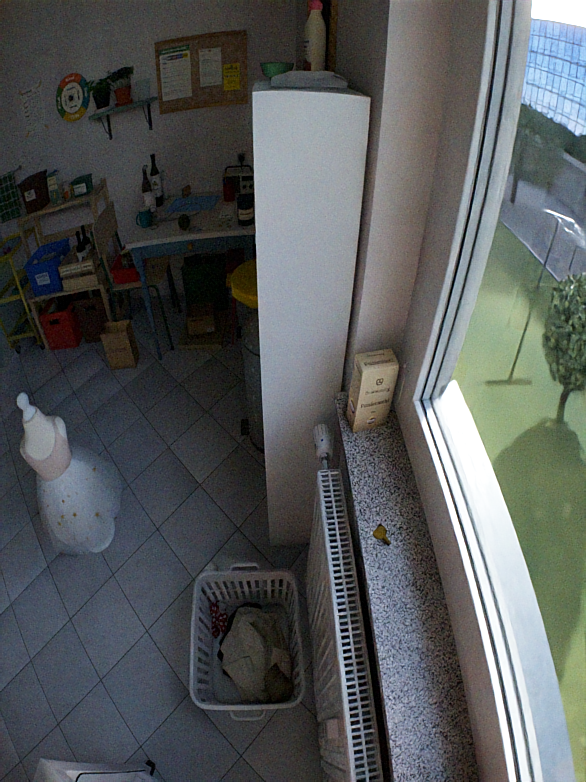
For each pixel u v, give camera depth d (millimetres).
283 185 651
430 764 423
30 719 922
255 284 1681
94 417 1988
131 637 1248
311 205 681
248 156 2132
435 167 591
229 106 1912
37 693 1004
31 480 1673
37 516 1541
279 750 1021
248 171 2092
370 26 513
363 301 783
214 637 1273
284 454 1154
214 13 1526
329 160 625
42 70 1468
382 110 532
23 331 2287
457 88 458
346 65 716
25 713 930
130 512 1617
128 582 1399
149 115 1861
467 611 498
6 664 1037
